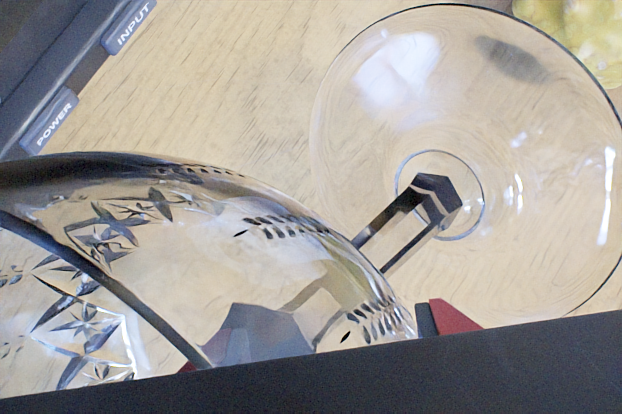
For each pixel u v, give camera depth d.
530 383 0.054
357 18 0.396
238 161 0.381
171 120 0.392
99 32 0.340
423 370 0.058
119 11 0.342
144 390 0.061
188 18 0.408
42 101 0.333
